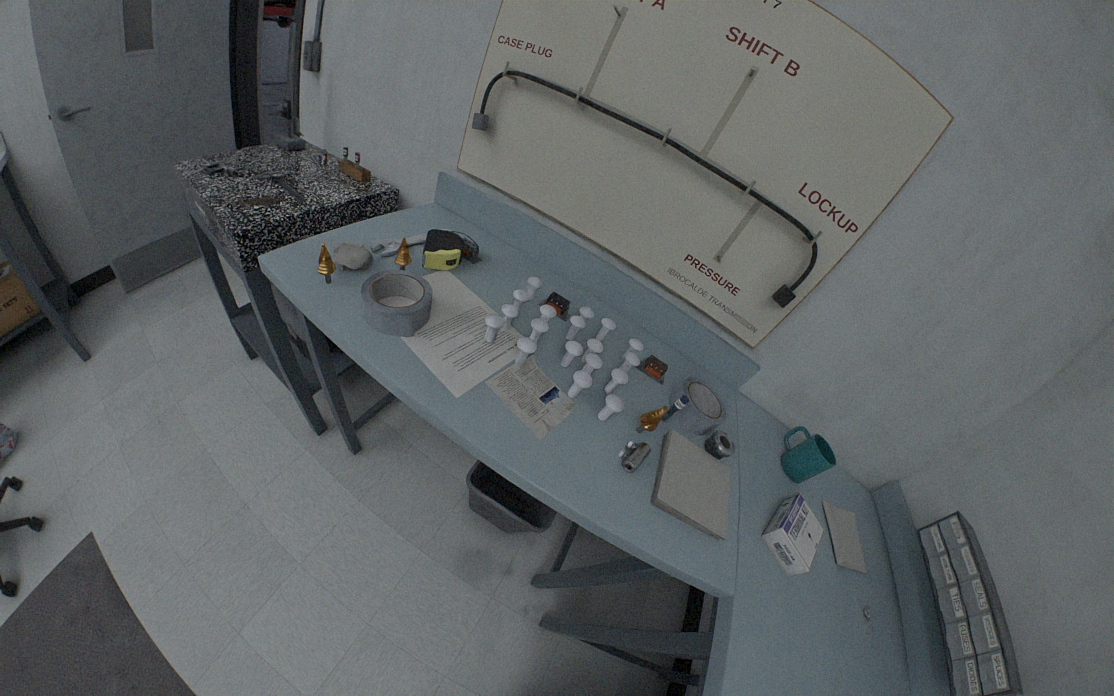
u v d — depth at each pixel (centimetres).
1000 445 33.4
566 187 59.4
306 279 41.2
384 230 58.3
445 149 67.4
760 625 29.7
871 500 61.4
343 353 100.6
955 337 37.5
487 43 48.7
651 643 42.1
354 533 84.0
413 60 55.8
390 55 56.6
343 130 76.0
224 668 37.6
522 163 60.1
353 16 51.9
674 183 50.4
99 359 61.1
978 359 35.7
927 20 15.9
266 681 41.8
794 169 39.7
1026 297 24.7
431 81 57.9
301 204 53.7
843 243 41.5
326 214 58.3
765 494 47.9
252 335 87.1
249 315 91.2
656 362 56.8
